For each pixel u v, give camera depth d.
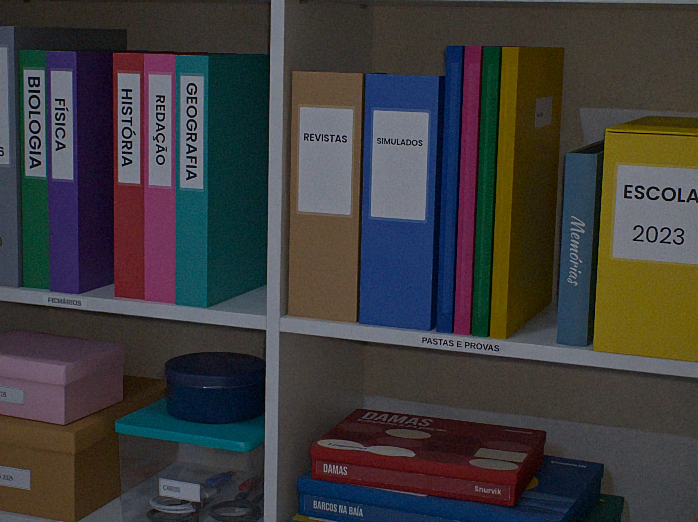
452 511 1.609
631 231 1.454
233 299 1.730
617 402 1.803
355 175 1.577
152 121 1.665
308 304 1.625
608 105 1.748
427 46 1.826
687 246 1.434
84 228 1.738
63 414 1.798
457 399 1.887
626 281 1.464
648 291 1.457
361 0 1.573
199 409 1.754
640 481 1.808
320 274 1.613
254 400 1.780
